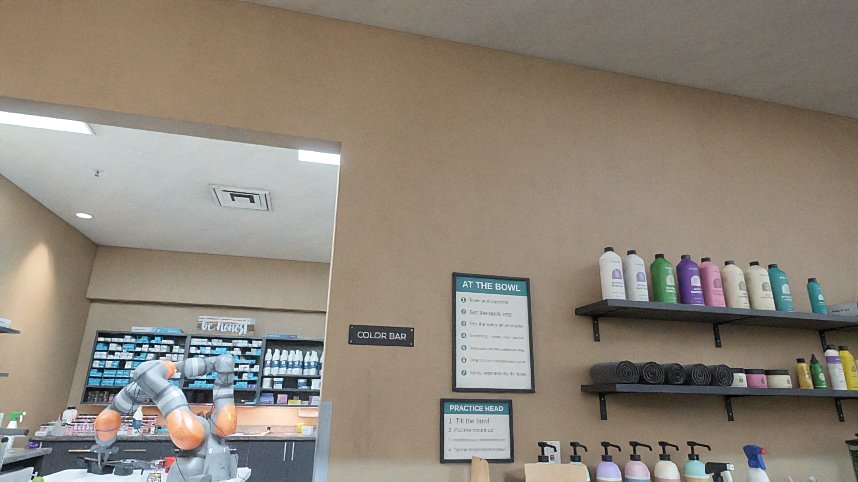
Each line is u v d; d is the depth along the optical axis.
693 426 1.954
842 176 2.612
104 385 5.007
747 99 2.610
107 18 1.861
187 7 1.958
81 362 5.230
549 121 2.236
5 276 3.869
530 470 1.468
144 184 3.847
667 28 2.139
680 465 1.890
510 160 2.120
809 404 2.122
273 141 1.952
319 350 5.856
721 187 2.375
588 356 1.932
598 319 1.993
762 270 2.068
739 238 2.306
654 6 2.021
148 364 2.695
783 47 2.241
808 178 2.544
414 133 2.042
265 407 5.537
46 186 3.917
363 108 2.018
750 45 2.232
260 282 5.769
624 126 2.339
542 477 1.455
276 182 3.768
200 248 5.531
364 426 1.651
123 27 1.866
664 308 1.814
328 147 1.992
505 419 1.770
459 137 2.091
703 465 1.768
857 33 2.148
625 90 2.411
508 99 2.216
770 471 1.978
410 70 2.132
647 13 2.058
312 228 4.798
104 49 1.822
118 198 4.136
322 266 6.008
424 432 1.693
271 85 1.946
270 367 5.428
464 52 2.235
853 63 2.338
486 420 1.752
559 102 2.285
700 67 2.385
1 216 3.753
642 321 2.041
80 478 3.274
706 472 1.647
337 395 1.660
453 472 1.677
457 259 1.919
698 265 2.200
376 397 1.689
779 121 2.620
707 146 2.434
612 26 2.133
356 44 2.103
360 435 1.640
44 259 4.406
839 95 2.583
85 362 5.239
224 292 5.637
